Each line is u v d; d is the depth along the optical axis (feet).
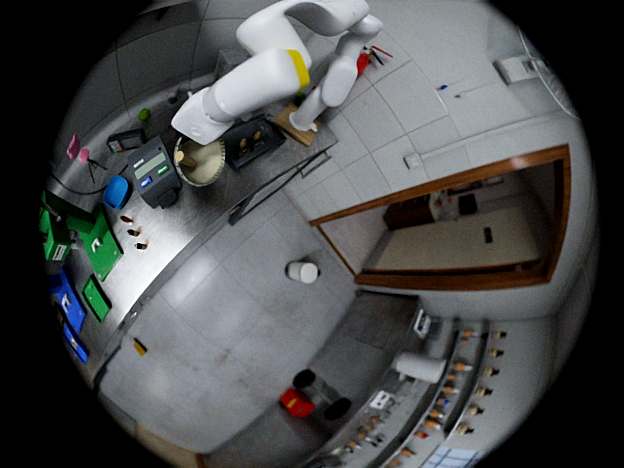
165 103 1.064
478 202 5.474
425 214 6.684
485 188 5.667
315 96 1.711
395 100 1.864
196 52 0.756
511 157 1.111
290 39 0.380
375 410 2.474
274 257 4.790
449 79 1.119
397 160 2.564
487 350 2.010
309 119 2.084
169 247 1.160
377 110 2.154
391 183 2.945
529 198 2.914
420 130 1.961
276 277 4.721
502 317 2.463
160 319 2.441
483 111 1.083
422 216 6.856
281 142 2.025
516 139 0.898
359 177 3.319
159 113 1.035
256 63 0.357
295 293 4.992
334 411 2.668
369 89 1.955
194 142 1.027
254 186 1.806
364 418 2.210
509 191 4.143
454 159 1.877
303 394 3.993
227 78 0.413
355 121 2.519
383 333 4.092
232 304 3.805
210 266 3.650
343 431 1.788
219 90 0.446
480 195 5.694
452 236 4.847
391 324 4.190
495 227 3.481
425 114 1.737
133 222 0.912
